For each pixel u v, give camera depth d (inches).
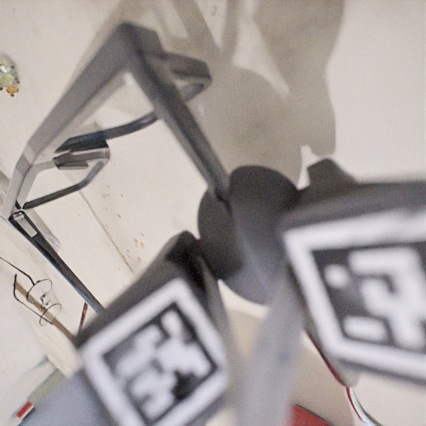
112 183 5.51
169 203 4.83
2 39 5.10
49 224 8.73
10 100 6.09
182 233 2.53
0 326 21.40
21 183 3.60
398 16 2.11
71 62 4.39
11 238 12.39
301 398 5.68
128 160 4.85
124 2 3.34
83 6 3.70
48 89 5.10
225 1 2.72
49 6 4.04
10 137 7.06
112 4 3.44
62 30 4.14
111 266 7.68
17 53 5.06
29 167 3.27
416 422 4.20
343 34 2.35
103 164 5.12
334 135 2.79
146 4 3.19
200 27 2.98
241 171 2.15
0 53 5.37
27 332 25.43
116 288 8.33
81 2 3.69
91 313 11.34
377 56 2.30
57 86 4.90
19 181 3.56
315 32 2.45
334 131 2.77
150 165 4.59
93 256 8.05
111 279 8.18
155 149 4.33
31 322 23.36
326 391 5.08
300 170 3.18
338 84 2.55
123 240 6.49
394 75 2.30
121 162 5.00
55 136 2.53
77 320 13.40
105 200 6.01
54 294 13.30
